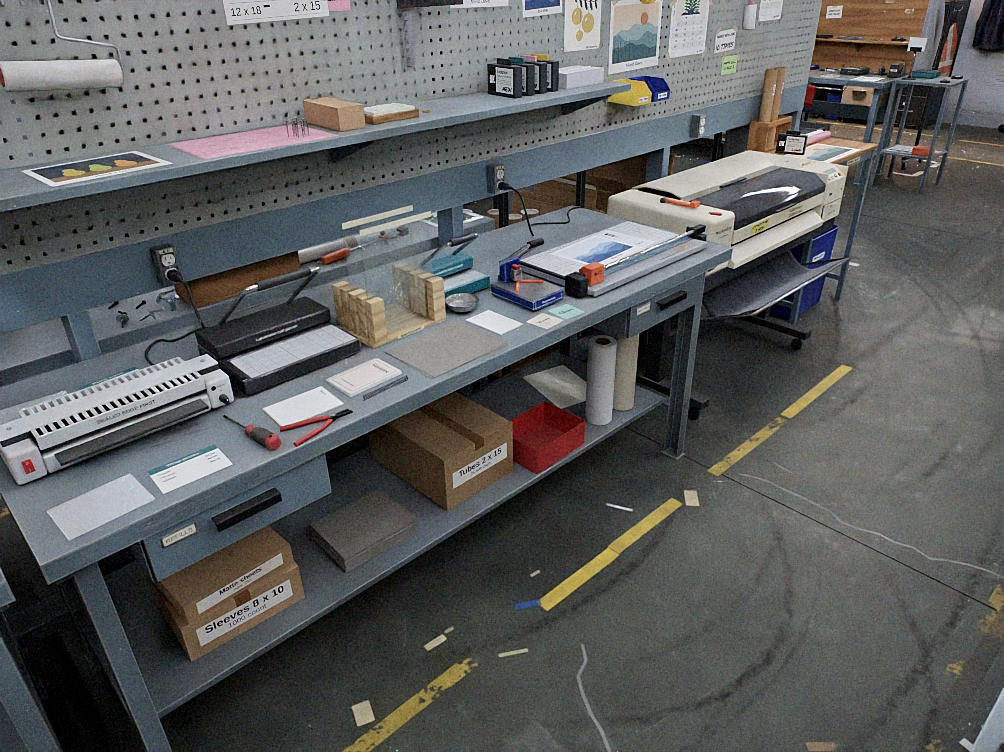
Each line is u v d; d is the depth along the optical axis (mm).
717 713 1956
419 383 1746
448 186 2522
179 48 1787
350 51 2099
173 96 1815
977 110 8498
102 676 2101
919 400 3309
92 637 1939
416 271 1958
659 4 2946
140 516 1339
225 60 1871
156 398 1545
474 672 2086
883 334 3895
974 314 4087
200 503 1408
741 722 1931
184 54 1799
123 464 1483
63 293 1798
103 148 1748
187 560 1442
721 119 3556
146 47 1737
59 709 2009
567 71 2507
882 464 2899
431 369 1797
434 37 2276
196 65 1827
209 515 1441
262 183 2054
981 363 3596
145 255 1902
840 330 3947
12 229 1678
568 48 2684
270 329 1830
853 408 3263
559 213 2912
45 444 1421
